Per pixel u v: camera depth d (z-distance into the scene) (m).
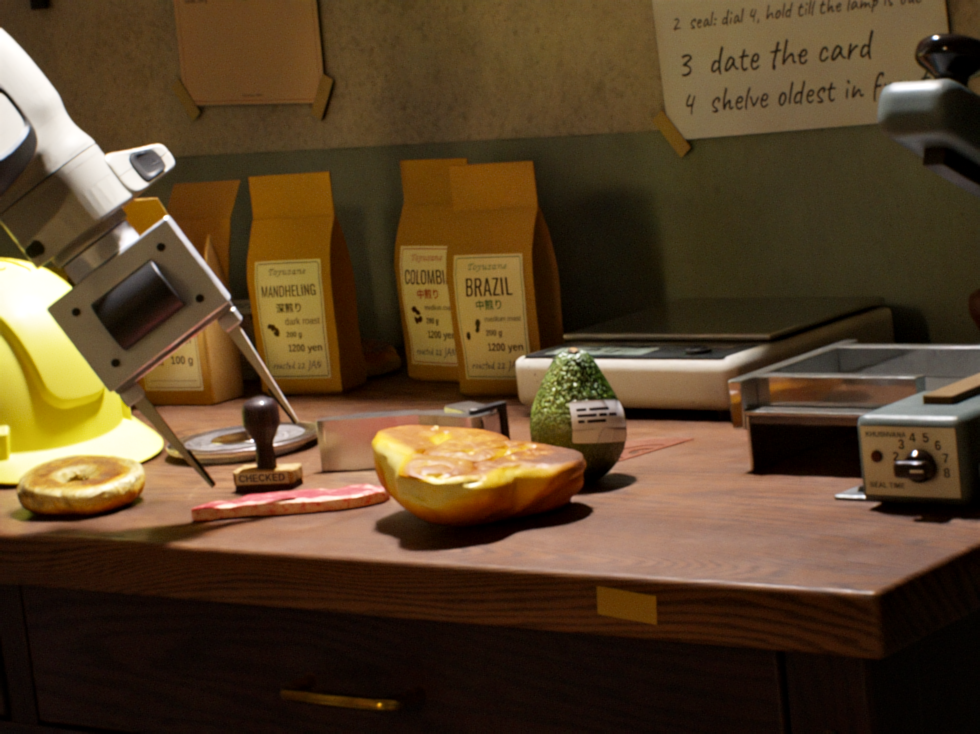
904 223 2.424
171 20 2.931
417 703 1.896
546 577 1.762
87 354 2.001
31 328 2.287
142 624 2.054
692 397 2.213
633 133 2.586
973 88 2.359
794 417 2.033
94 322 2.000
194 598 1.968
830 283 2.482
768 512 1.856
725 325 2.308
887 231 2.436
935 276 2.414
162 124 2.968
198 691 2.030
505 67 2.666
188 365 2.580
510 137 2.678
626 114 2.588
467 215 2.445
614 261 2.627
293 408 2.506
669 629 1.708
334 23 2.791
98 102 3.023
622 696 1.783
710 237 2.554
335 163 2.823
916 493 1.804
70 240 1.977
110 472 2.137
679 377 2.217
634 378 2.245
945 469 1.787
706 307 2.424
